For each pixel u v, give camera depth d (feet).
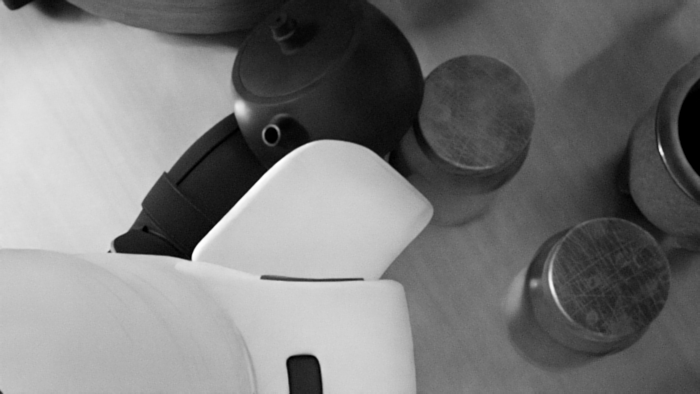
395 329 1.169
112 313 0.917
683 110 2.253
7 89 2.364
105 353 0.867
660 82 2.376
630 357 2.306
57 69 2.370
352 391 1.168
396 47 1.950
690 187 2.008
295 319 1.164
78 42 2.377
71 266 0.952
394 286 1.172
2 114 2.357
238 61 2.034
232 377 1.113
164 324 1.003
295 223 1.347
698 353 2.308
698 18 2.394
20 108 2.359
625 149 2.358
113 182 2.341
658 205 2.137
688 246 2.249
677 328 2.314
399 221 1.348
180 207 2.076
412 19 2.389
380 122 1.945
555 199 2.344
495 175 2.350
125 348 0.899
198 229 2.061
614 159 2.356
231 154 2.151
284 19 1.927
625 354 2.307
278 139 1.899
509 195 2.345
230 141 2.170
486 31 2.387
